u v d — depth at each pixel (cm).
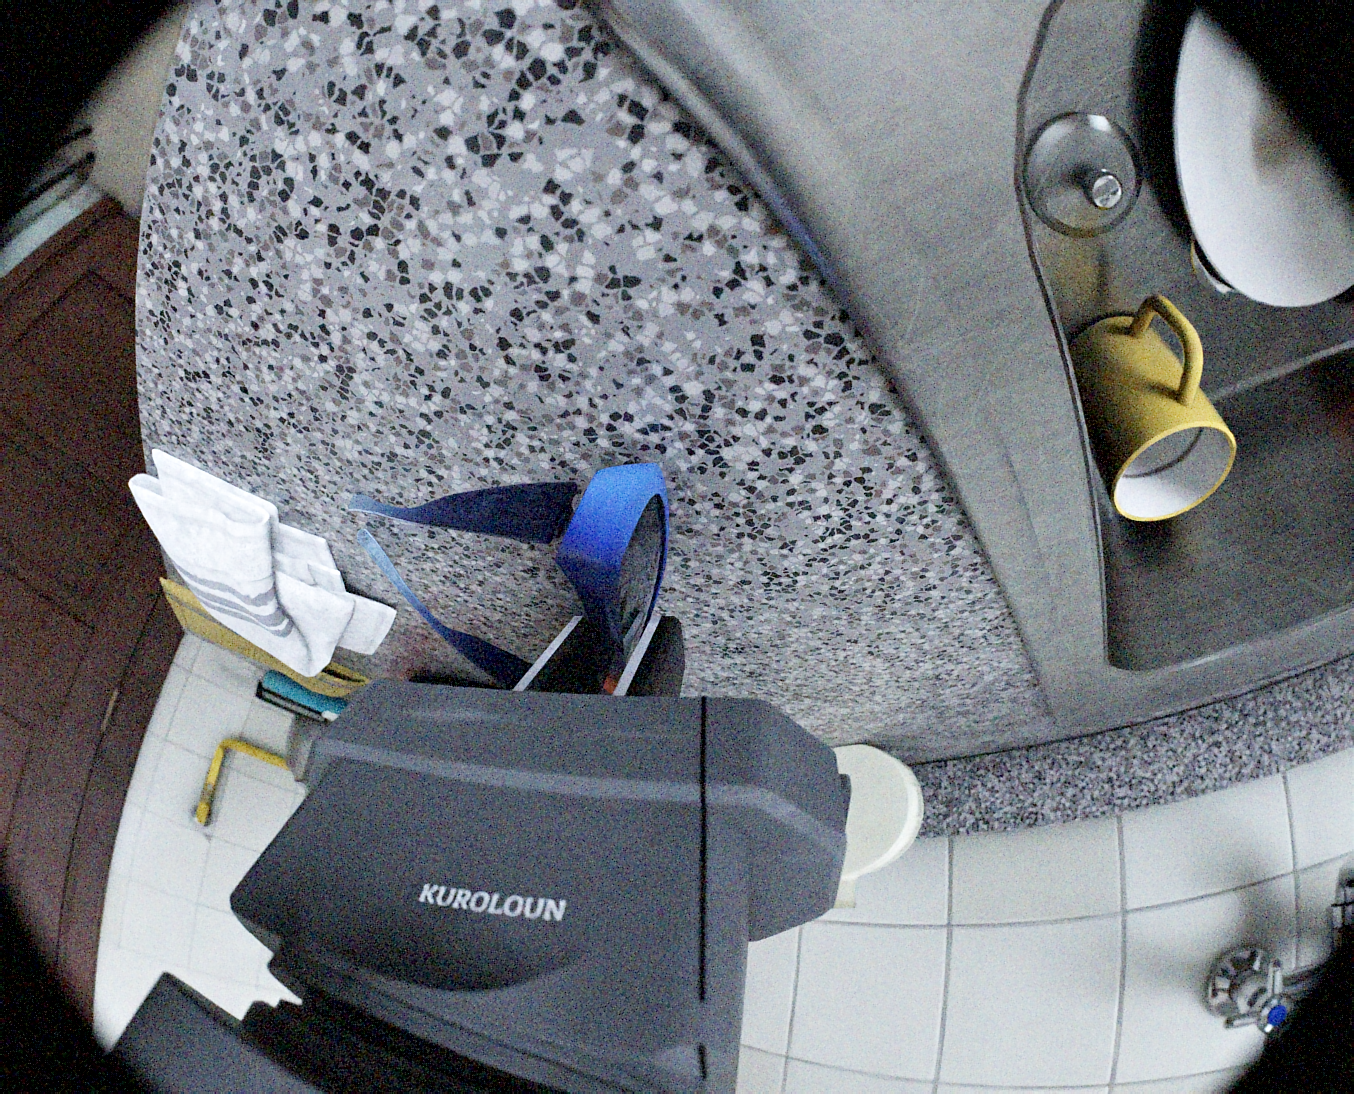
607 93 6.1
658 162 7.1
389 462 14.6
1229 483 21.6
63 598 55.1
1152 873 25.5
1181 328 15.5
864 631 20.7
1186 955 19.9
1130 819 29.0
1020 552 14.3
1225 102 9.1
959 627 19.6
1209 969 17.9
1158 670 21.9
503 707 9.6
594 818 7.3
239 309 9.5
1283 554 17.8
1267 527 19.0
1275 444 19.4
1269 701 23.0
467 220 8.1
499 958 5.1
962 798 38.4
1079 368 23.1
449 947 5.1
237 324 9.9
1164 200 15.1
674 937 5.4
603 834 7.0
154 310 9.1
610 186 7.5
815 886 8.1
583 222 8.2
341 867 6.2
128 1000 37.2
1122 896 26.3
